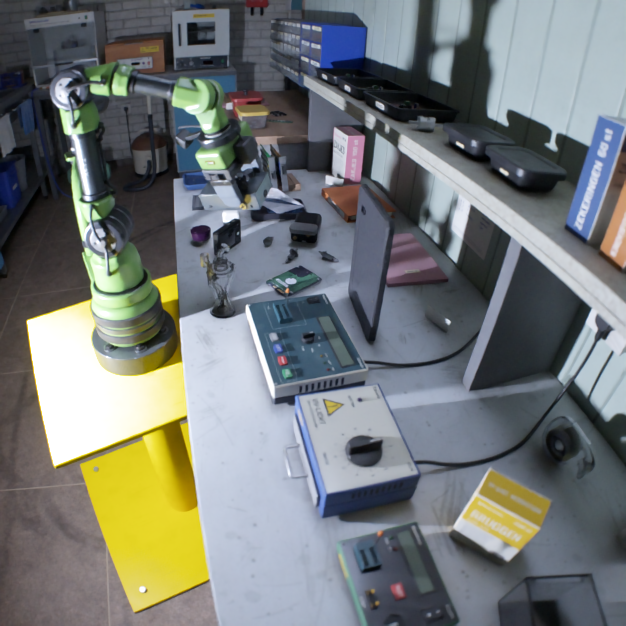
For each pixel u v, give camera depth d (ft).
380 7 3.885
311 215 3.751
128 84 1.906
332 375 2.245
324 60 4.373
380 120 2.841
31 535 3.763
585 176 1.494
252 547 1.657
